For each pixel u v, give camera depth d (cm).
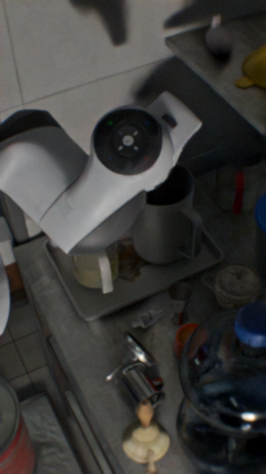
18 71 104.9
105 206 60.6
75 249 63.2
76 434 190.4
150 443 97.1
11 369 207.8
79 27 104.4
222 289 113.7
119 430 103.1
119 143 57.5
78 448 187.1
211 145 143.1
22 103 110.3
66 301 122.6
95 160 58.1
